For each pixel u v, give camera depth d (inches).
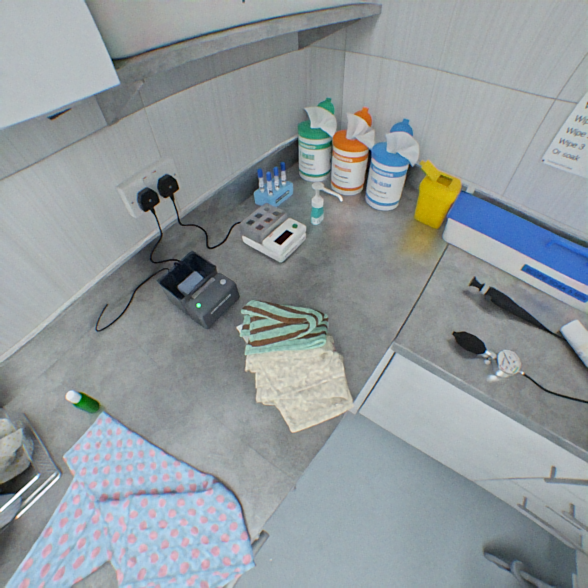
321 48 33.60
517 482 33.87
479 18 22.91
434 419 35.96
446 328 27.36
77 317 25.98
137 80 13.15
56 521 17.94
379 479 48.24
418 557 40.37
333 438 53.22
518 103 25.37
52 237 21.23
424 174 37.32
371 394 42.73
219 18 16.06
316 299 29.78
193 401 23.83
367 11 24.86
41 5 7.58
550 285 28.22
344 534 42.95
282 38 29.91
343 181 37.91
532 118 25.45
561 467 25.69
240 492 19.57
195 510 17.92
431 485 46.88
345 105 37.80
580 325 24.40
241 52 26.93
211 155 31.52
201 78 25.20
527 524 42.21
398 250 33.47
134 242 28.76
